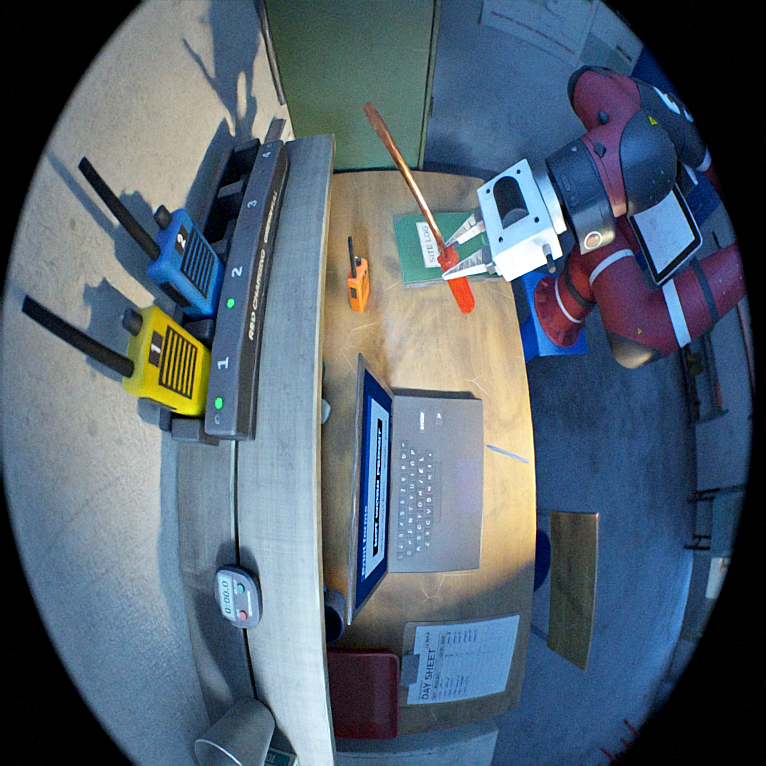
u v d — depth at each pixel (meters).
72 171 0.068
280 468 0.254
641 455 1.264
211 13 0.156
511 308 0.669
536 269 1.554
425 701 0.461
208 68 0.212
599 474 1.264
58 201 0.063
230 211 0.292
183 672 0.179
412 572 0.527
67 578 0.070
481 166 1.737
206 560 0.232
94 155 0.088
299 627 0.220
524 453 0.591
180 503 0.245
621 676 0.857
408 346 0.649
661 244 0.258
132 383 0.137
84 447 0.120
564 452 1.306
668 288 0.243
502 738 0.908
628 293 0.330
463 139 1.546
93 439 0.132
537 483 1.279
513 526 0.556
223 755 0.122
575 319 0.611
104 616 0.099
